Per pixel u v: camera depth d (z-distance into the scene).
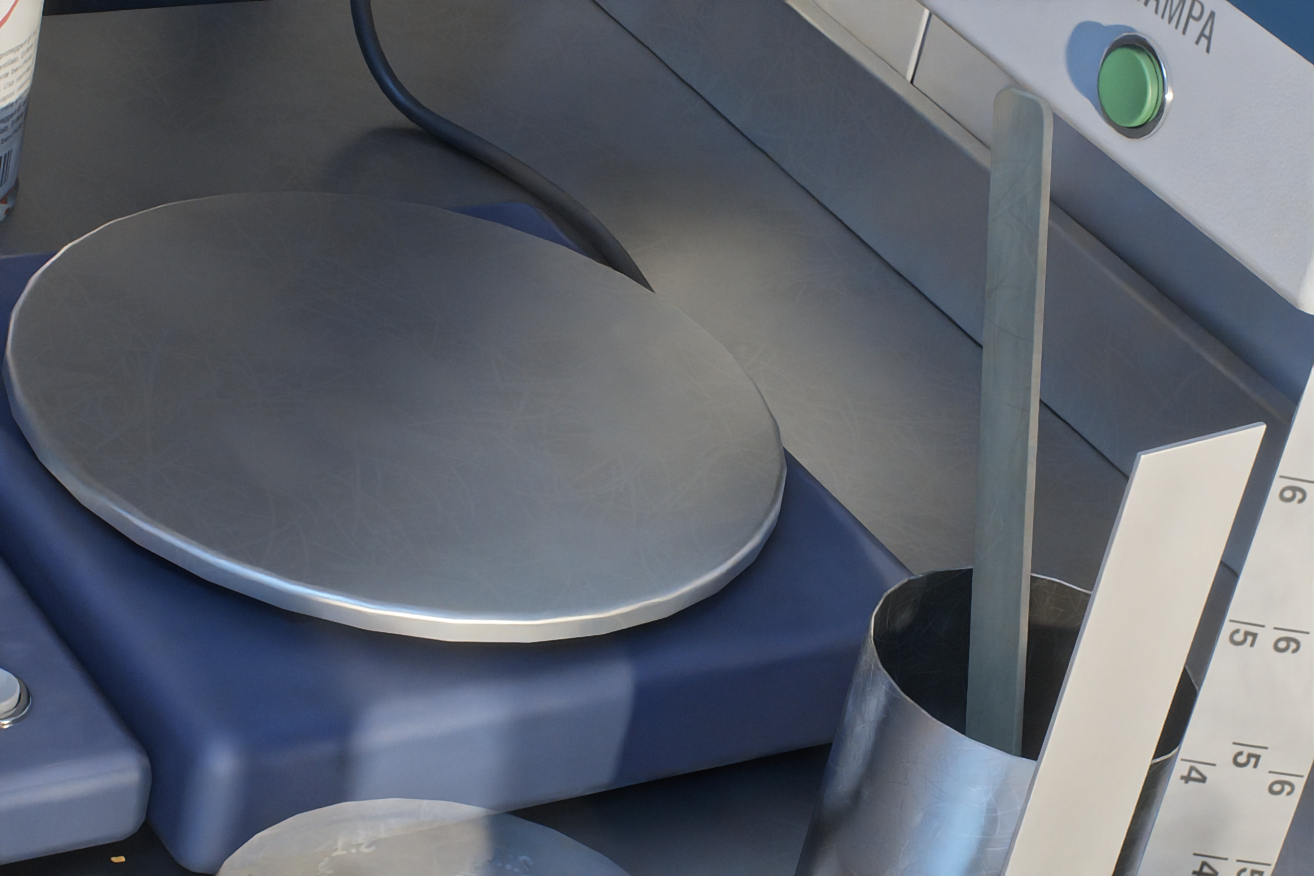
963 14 1.127
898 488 1.280
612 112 1.471
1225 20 1.036
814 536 1.142
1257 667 0.873
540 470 1.108
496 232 1.224
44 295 1.130
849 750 0.962
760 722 1.103
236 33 1.457
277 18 1.476
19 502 1.070
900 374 1.347
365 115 1.423
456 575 1.053
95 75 1.403
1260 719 0.881
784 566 1.124
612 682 1.062
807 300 1.378
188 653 1.022
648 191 1.422
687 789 1.111
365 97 1.436
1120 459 1.321
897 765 0.943
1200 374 1.282
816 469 1.279
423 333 1.160
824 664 1.104
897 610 0.986
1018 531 0.969
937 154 1.382
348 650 1.040
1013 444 0.965
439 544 1.064
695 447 1.138
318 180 1.373
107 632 1.032
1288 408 1.258
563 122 1.454
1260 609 0.865
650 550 1.085
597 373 1.162
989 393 0.969
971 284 1.375
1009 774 0.927
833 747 0.980
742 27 1.470
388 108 1.432
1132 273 1.316
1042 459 1.318
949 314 1.388
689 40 1.500
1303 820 1.167
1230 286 1.300
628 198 1.414
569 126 1.453
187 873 1.028
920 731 0.935
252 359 1.125
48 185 1.327
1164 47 1.057
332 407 1.112
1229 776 0.889
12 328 1.111
